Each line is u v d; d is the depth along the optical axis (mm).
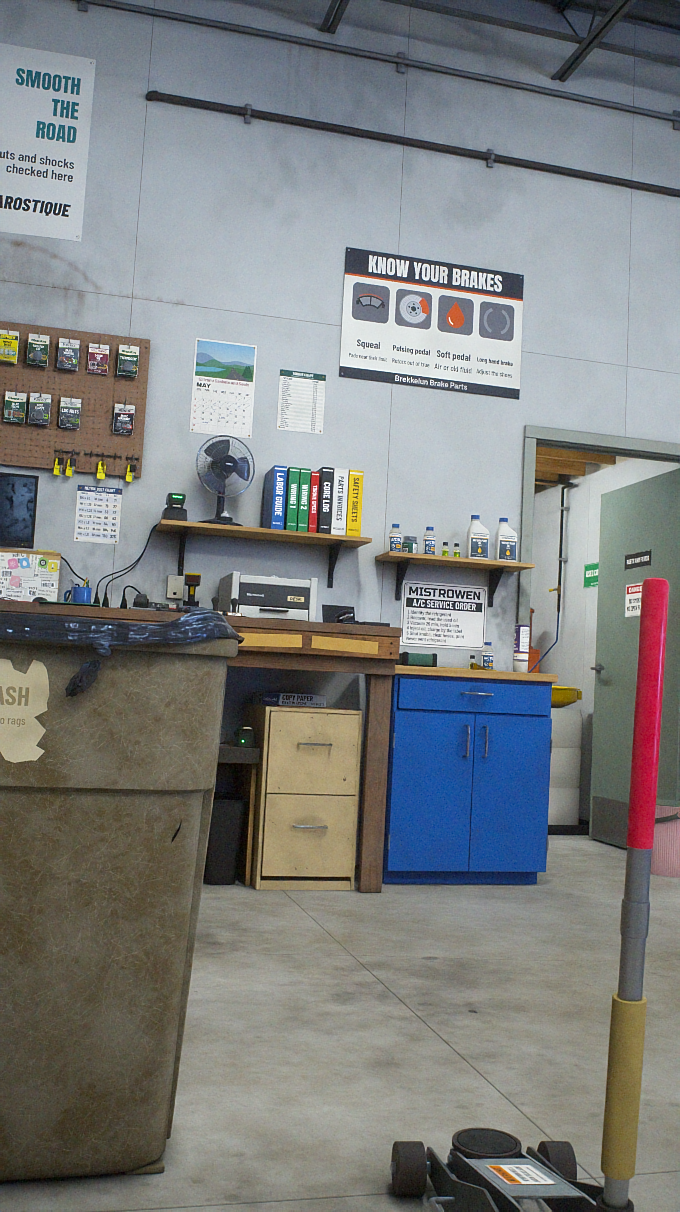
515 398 5267
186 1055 2338
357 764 4425
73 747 1695
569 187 5420
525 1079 2296
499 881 4708
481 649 5147
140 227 4856
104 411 4742
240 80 5016
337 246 5088
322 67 5123
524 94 5388
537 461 7177
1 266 4691
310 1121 2015
